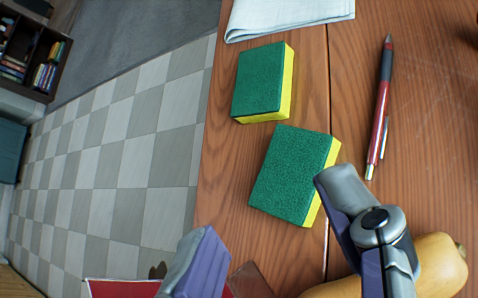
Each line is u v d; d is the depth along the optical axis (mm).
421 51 244
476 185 192
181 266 85
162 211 1500
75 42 3239
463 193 197
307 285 253
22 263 2617
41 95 2974
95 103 2325
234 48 390
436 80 230
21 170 3288
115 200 1777
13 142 3098
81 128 2367
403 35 258
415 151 229
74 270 1898
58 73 3149
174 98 1691
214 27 1665
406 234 55
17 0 4519
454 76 221
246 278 290
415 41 250
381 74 252
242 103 323
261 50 328
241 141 341
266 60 319
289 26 340
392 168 238
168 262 1385
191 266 85
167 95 1740
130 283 211
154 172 1619
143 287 217
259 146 324
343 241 65
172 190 1497
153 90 1845
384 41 269
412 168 228
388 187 236
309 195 251
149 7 2260
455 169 206
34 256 2427
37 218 2554
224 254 105
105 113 2160
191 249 93
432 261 163
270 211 269
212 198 343
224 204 331
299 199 256
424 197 216
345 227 65
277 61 311
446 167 210
